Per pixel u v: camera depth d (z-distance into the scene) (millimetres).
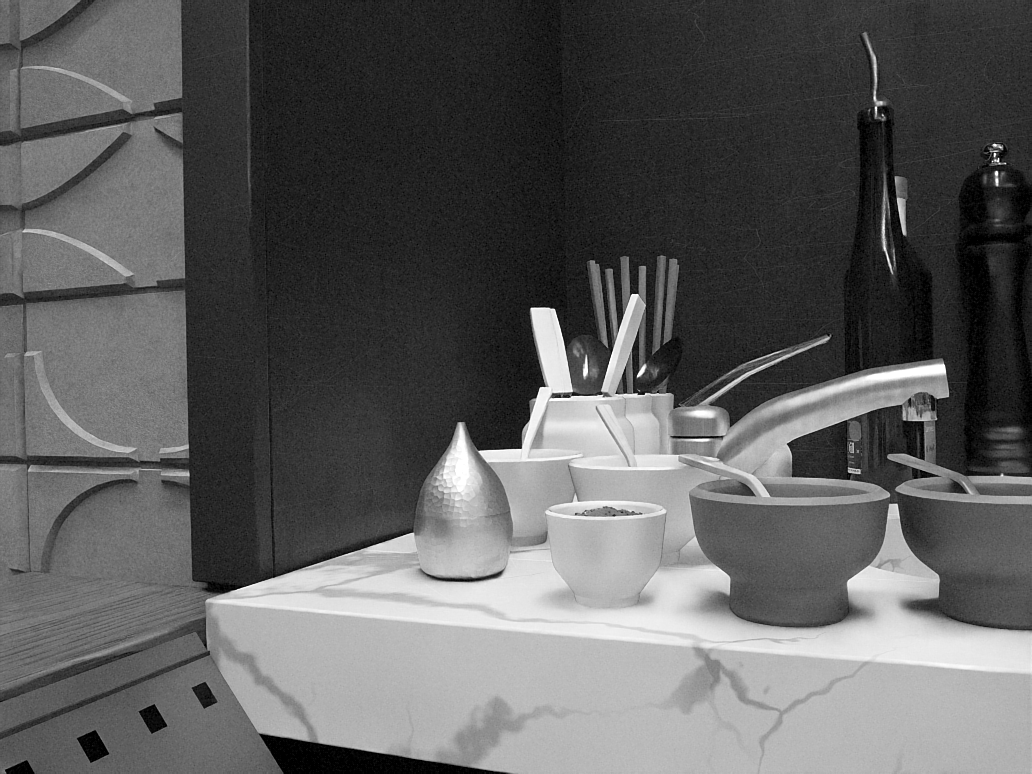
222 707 392
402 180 605
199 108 469
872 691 306
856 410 555
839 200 816
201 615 424
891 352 680
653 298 882
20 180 547
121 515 519
